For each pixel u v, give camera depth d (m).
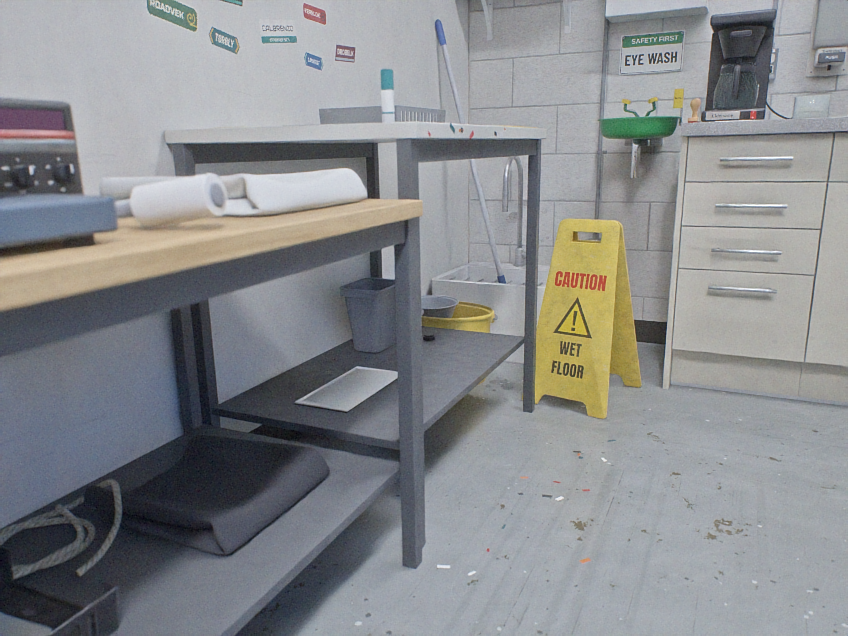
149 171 1.488
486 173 3.132
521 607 1.300
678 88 2.715
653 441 2.007
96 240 0.755
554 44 2.876
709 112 2.271
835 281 2.129
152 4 1.458
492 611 1.290
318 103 2.035
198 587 1.024
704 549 1.476
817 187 2.092
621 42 2.758
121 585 1.034
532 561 1.441
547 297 2.298
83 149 1.339
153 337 1.539
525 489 1.740
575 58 2.853
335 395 1.699
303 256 0.964
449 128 1.386
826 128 2.015
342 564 1.443
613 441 2.011
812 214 2.114
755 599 1.316
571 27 2.832
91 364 1.399
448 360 1.980
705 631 1.232
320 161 2.071
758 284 2.222
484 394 2.408
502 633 1.232
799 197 2.118
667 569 1.409
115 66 1.389
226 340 1.760
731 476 1.793
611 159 2.884
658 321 2.955
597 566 1.421
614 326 2.381
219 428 1.603
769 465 1.850
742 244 2.215
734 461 1.876
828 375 2.256
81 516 1.231
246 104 1.750
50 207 0.654
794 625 1.246
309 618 1.281
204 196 0.800
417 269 1.341
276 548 1.118
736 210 2.200
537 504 1.667
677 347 2.377
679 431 2.074
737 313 2.269
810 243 2.134
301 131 1.359
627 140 2.757
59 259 0.625
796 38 2.515
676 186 2.800
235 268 0.837
